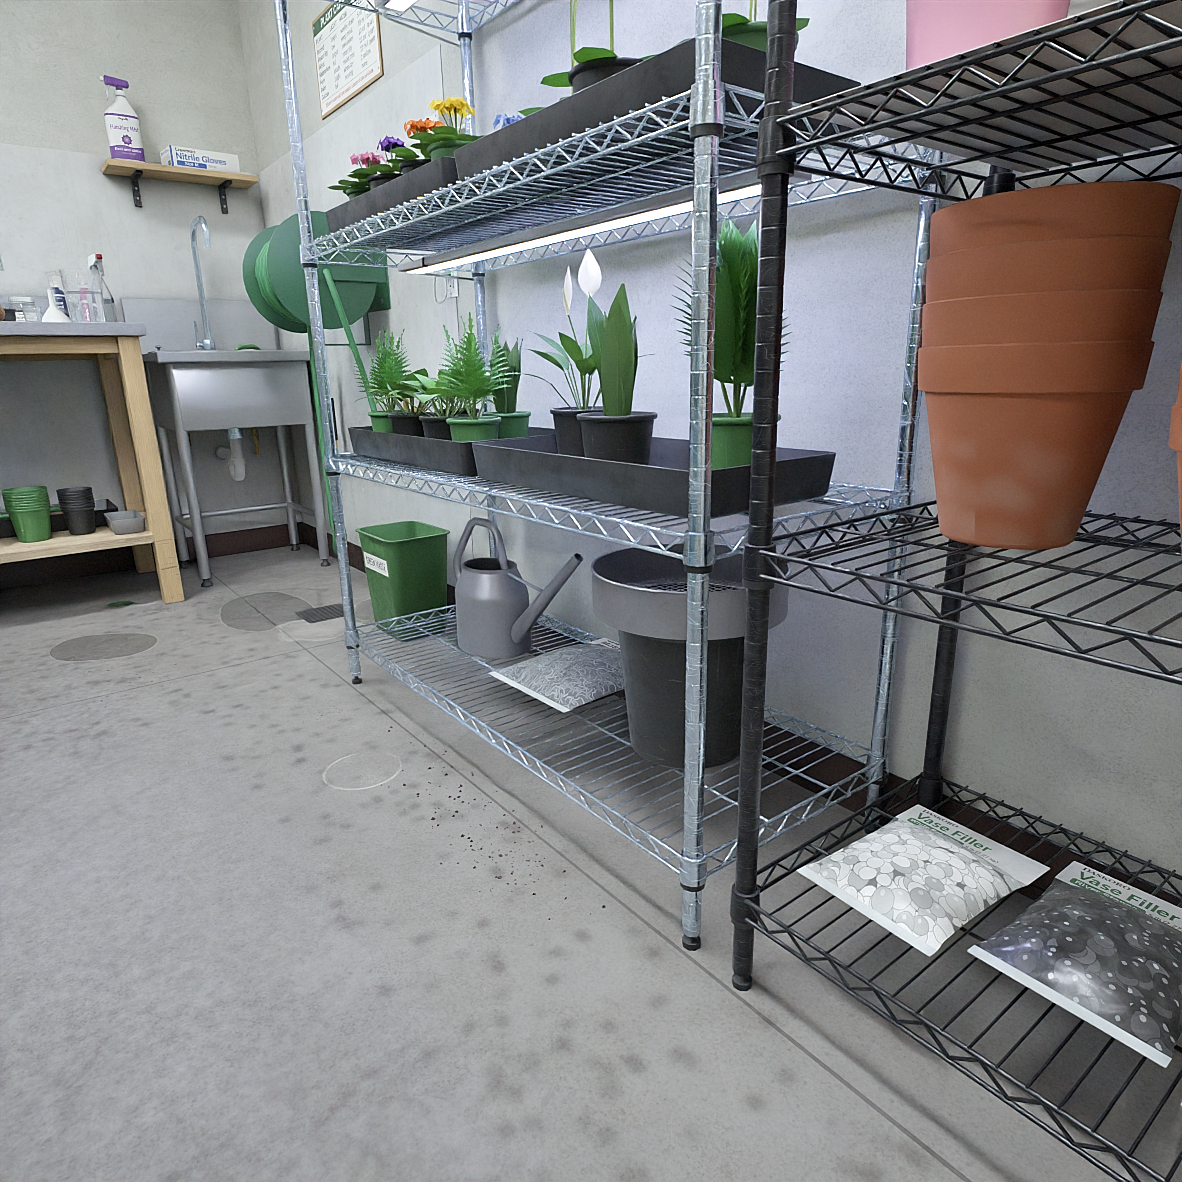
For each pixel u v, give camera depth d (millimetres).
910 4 637
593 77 989
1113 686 969
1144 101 673
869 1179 731
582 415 1129
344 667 2025
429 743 1603
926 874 857
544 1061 864
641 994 952
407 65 2030
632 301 1525
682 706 1154
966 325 708
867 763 1234
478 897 1134
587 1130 785
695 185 773
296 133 1577
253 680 1954
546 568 1951
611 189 1182
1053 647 583
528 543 1997
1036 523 740
